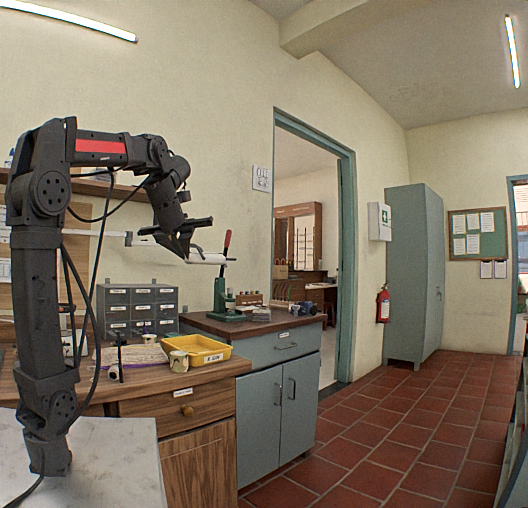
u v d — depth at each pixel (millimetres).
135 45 1198
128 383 625
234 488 833
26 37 812
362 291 2621
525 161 2603
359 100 2837
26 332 263
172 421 711
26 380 257
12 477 202
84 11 984
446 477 1010
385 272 3008
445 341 3235
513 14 1337
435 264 2901
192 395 765
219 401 828
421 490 964
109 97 1129
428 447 1317
